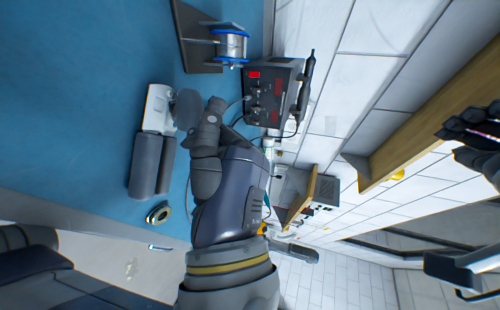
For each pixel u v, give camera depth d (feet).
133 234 0.799
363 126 2.252
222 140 0.449
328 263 10.237
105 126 0.531
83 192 0.534
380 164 2.252
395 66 1.593
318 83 1.932
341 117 2.229
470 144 0.606
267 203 1.620
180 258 7.126
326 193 3.077
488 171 0.397
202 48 0.782
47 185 0.447
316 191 3.110
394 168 1.918
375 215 4.498
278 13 1.502
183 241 1.312
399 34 1.400
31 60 0.357
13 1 0.316
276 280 0.337
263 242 0.379
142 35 0.546
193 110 0.637
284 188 4.669
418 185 2.966
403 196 3.382
